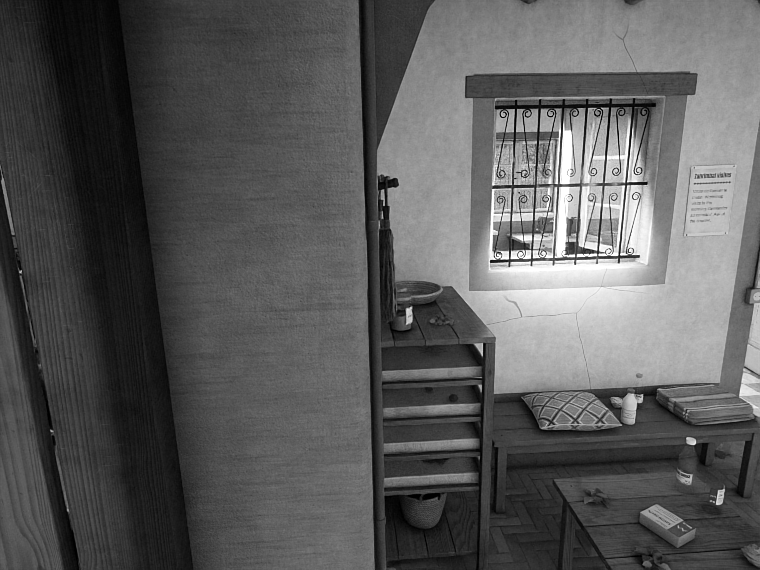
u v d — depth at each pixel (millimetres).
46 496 583
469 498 2788
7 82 455
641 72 2556
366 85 601
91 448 546
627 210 2934
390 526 2330
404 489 2063
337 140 534
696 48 2546
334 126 531
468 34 2460
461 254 2720
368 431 629
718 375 3003
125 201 489
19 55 451
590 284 2813
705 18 2515
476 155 2601
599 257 2857
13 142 468
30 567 607
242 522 638
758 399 3851
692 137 2654
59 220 487
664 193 2715
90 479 555
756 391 3982
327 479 631
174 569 589
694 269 2832
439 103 2527
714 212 2755
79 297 506
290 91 520
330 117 528
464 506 2454
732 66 2580
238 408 600
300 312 577
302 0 500
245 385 594
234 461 616
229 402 597
